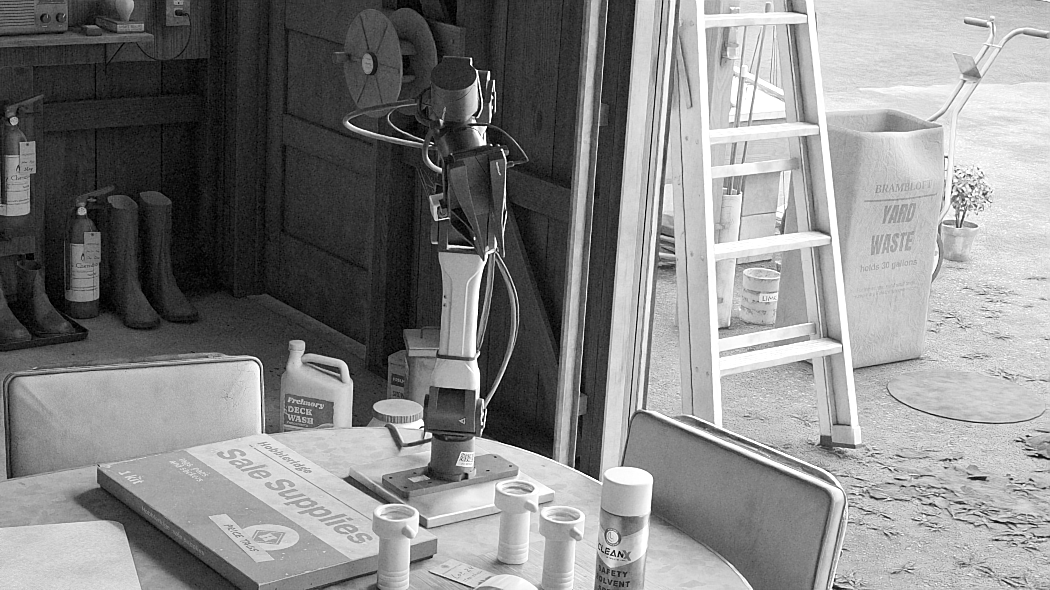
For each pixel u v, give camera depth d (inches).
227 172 235.72
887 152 216.10
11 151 214.57
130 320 222.73
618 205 170.96
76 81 226.73
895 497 183.96
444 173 85.29
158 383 106.89
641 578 86.00
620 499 84.42
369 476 101.00
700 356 182.39
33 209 223.01
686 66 181.00
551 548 88.75
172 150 237.27
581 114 168.24
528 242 190.20
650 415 103.82
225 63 233.04
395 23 194.78
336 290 224.27
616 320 174.75
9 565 88.29
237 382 108.74
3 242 221.73
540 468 105.38
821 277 194.42
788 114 193.33
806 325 194.59
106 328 222.30
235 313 231.57
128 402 106.19
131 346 216.15
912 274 225.67
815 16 189.63
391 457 105.62
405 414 170.63
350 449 106.46
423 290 207.71
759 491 97.16
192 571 89.22
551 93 183.97
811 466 97.64
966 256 281.58
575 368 177.01
